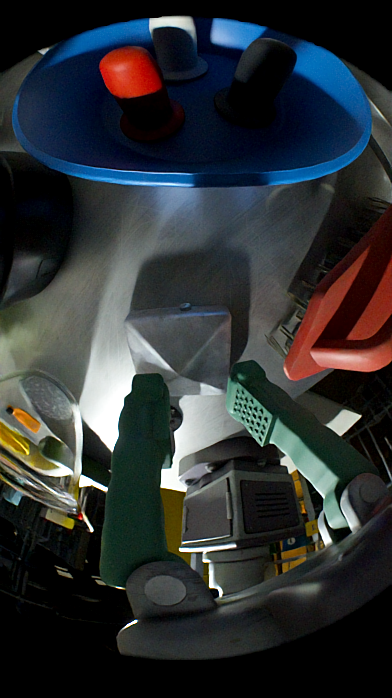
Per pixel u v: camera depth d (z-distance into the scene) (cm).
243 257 12.7
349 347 8.4
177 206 11.2
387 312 9.3
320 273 12.7
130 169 5.2
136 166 6.0
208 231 12.0
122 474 5.5
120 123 7.3
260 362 16.7
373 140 5.9
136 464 5.9
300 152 5.6
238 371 10.5
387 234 6.8
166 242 12.5
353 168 7.7
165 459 7.4
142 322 13.6
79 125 6.0
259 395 9.2
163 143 8.6
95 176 5.3
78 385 19.1
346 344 8.7
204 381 15.0
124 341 16.3
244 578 14.5
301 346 11.2
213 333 13.4
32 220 7.8
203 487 33.9
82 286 14.1
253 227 11.6
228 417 20.3
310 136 5.4
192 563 29.5
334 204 9.8
